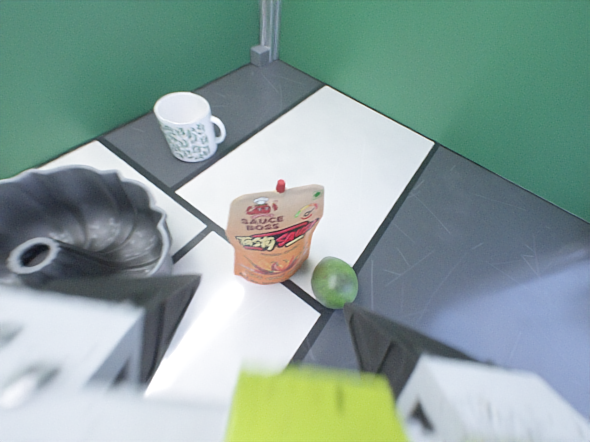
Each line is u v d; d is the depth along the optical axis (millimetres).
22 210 326
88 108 436
